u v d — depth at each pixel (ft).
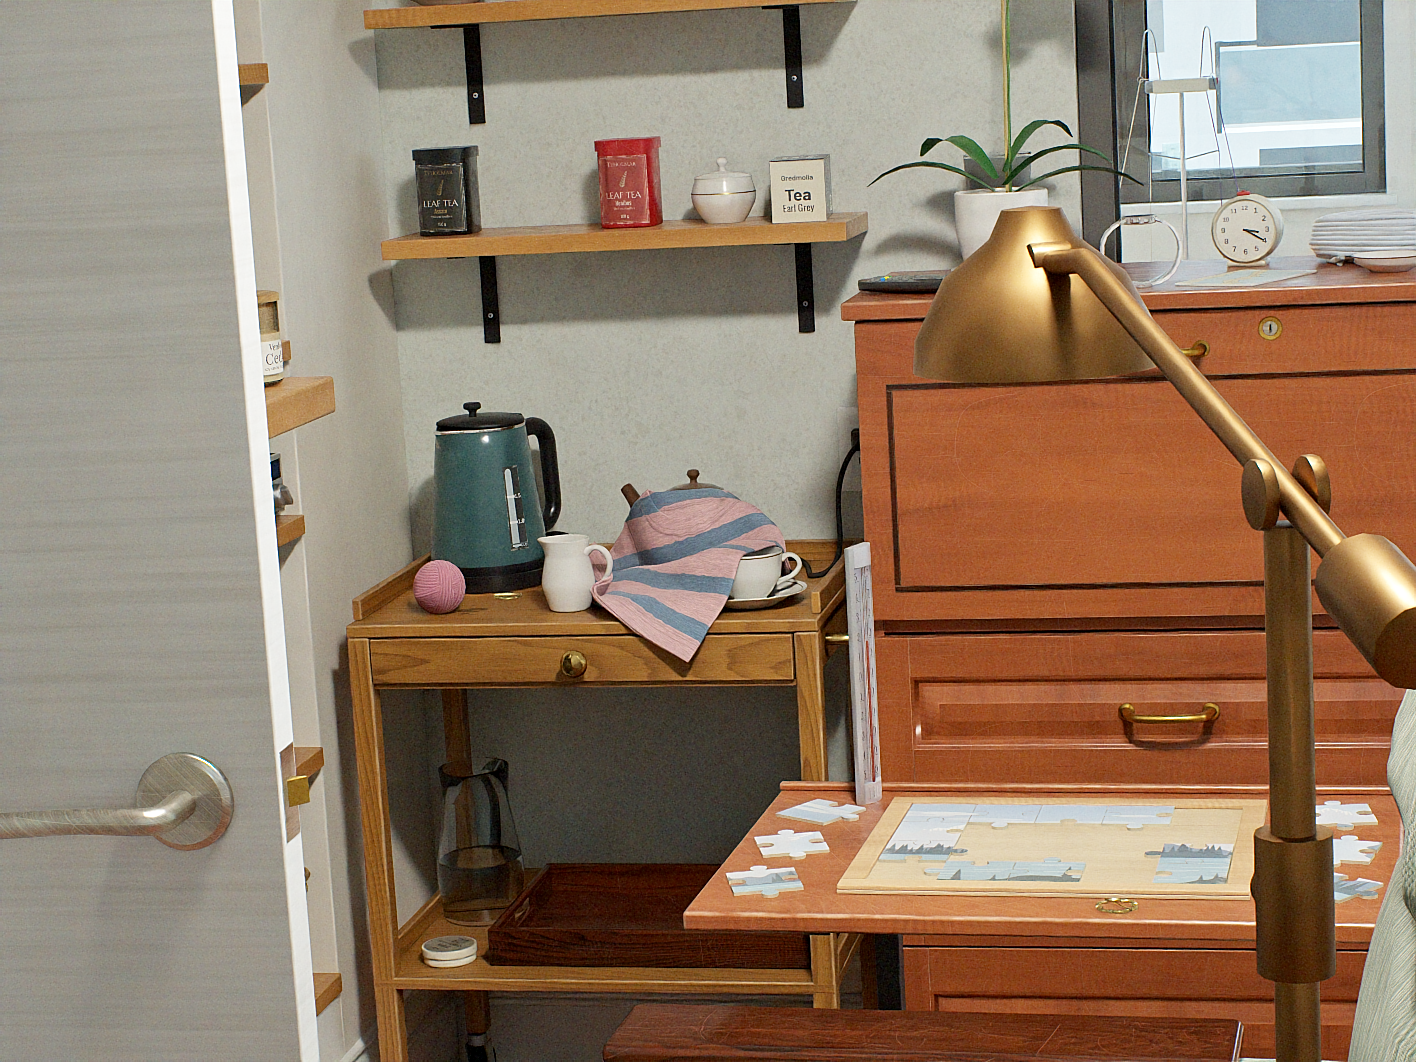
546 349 13.120
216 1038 6.168
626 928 12.130
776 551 11.922
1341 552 4.169
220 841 6.086
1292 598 4.471
